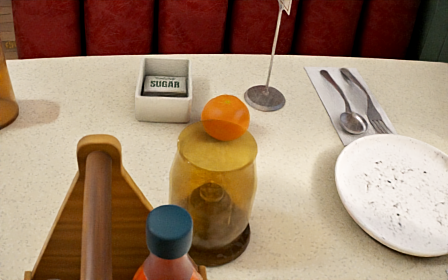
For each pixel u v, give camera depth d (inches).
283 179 23.21
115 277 16.69
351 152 24.30
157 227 11.32
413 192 22.79
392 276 19.22
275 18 47.97
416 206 22.06
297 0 48.25
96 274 9.71
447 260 19.99
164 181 22.41
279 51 50.50
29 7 43.12
